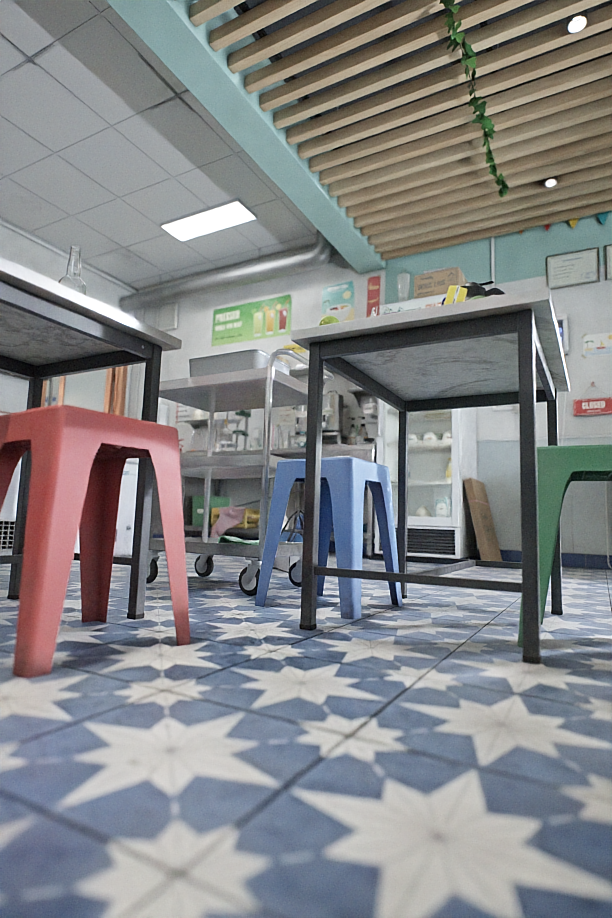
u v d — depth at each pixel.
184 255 5.569
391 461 4.127
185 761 0.560
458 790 0.518
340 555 1.483
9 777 0.514
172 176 4.308
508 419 4.156
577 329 3.994
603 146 3.269
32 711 0.687
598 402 3.840
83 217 4.922
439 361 1.485
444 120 3.128
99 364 1.512
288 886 0.373
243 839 0.427
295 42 2.629
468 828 0.453
